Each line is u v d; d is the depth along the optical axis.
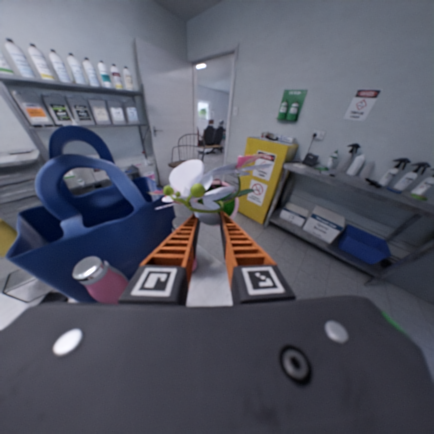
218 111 7.200
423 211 0.752
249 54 1.367
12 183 0.934
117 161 1.902
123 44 1.320
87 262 0.231
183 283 0.064
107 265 0.257
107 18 1.141
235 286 0.066
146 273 0.065
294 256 1.485
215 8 1.334
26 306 0.321
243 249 0.092
